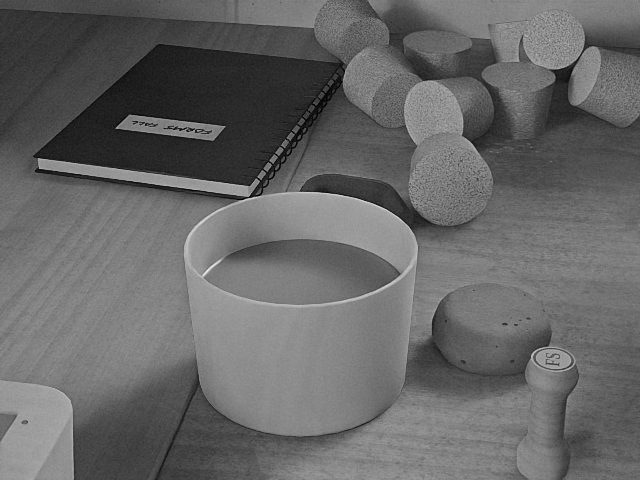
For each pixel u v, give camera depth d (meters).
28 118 0.932
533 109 0.889
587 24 1.054
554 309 0.711
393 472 0.592
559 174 0.854
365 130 0.914
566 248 0.769
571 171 0.858
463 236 0.782
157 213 0.808
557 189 0.835
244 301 0.578
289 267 0.654
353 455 0.603
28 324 0.699
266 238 0.674
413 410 0.632
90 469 0.594
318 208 0.670
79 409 0.633
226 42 1.063
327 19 1.006
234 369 0.603
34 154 0.853
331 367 0.593
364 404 0.614
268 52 1.043
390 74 0.894
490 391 0.646
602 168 0.862
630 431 0.618
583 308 0.712
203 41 1.065
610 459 0.600
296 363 0.589
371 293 0.583
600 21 1.051
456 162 0.776
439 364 0.666
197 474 0.591
